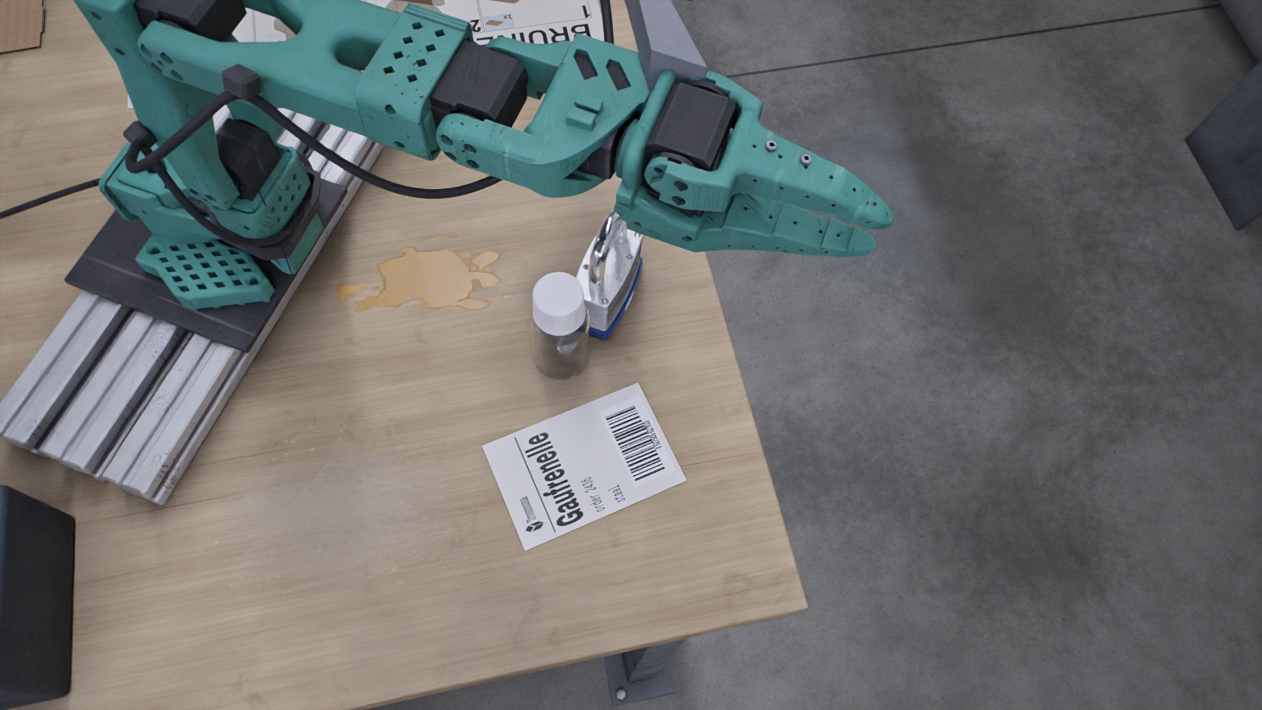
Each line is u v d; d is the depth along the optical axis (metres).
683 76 0.333
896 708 1.335
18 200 0.650
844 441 1.503
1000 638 1.382
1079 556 1.439
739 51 1.839
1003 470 1.493
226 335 0.572
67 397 0.568
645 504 0.576
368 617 0.541
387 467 0.579
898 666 1.359
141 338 0.579
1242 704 1.356
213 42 0.359
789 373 1.550
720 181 0.316
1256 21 1.861
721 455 0.591
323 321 0.620
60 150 0.668
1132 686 1.360
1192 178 1.751
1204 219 1.713
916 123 1.780
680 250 0.654
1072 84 1.836
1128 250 1.678
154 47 0.360
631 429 0.595
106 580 0.544
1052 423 1.530
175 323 0.575
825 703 1.334
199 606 0.540
